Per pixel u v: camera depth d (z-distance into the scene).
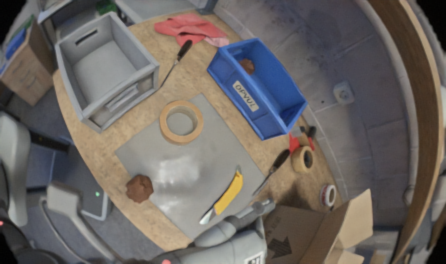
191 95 0.409
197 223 0.343
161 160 0.342
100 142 0.283
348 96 0.378
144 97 0.336
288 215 0.367
